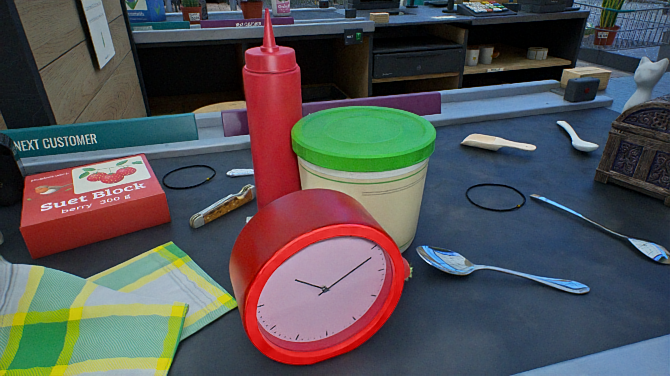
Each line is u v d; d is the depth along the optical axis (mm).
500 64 2196
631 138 481
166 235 431
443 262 382
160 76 2286
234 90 2422
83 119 921
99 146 635
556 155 593
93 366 286
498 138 615
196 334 316
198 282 364
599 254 395
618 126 487
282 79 378
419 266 382
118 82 1296
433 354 297
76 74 921
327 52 2471
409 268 354
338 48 2358
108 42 1182
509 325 320
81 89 939
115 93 1237
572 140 626
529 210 465
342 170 332
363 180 338
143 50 2210
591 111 758
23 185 486
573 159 580
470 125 705
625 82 923
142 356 292
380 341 308
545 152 602
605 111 756
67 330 304
